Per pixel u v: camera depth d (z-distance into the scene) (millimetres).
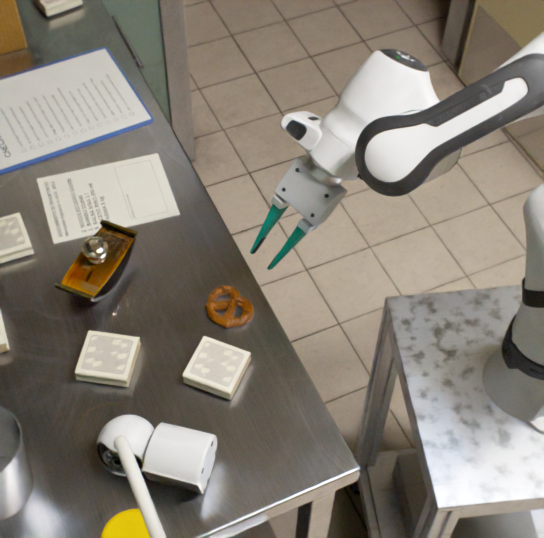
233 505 1275
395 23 3262
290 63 3127
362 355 2455
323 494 1322
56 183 1608
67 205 1580
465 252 2670
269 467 1309
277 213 1364
